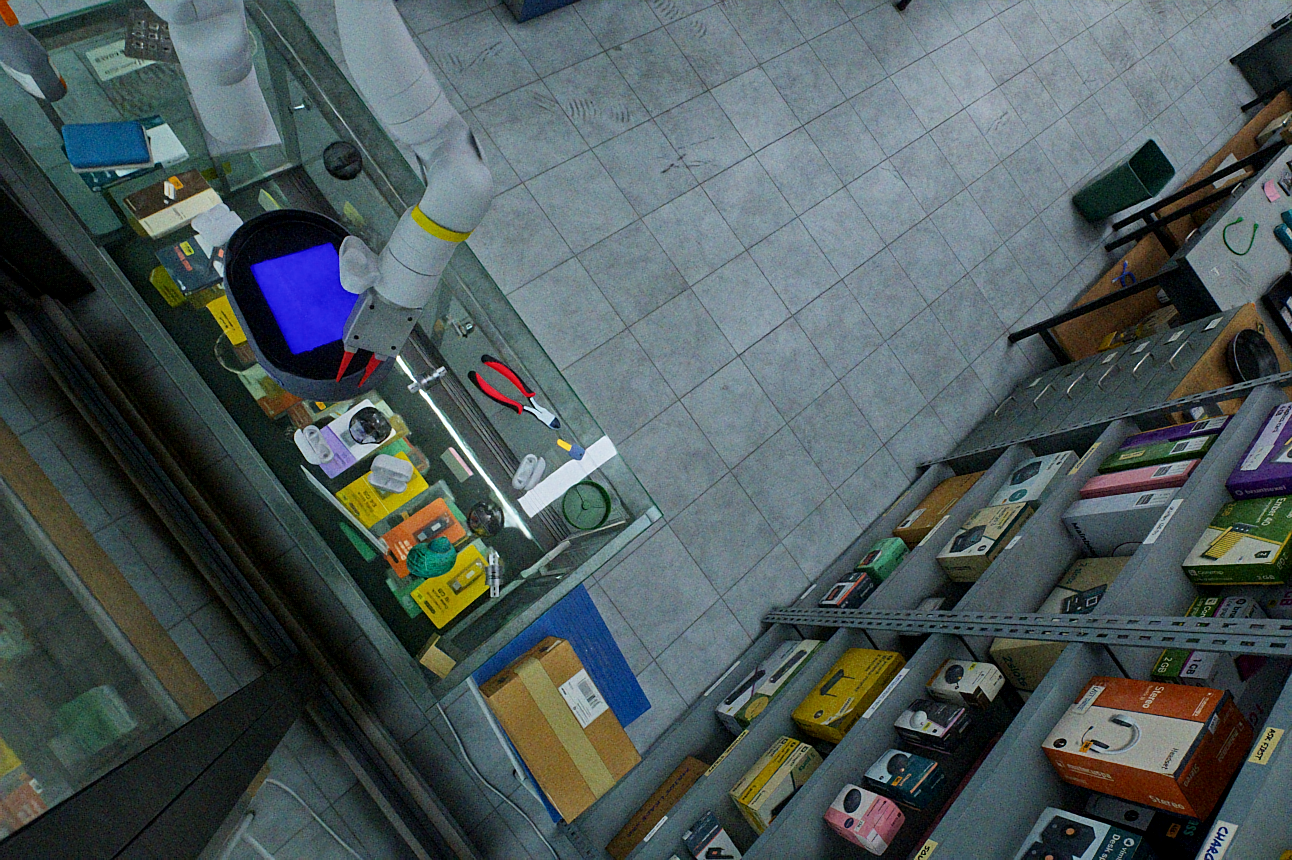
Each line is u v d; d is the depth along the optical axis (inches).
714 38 109.23
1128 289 99.31
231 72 38.36
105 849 17.35
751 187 105.68
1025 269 123.53
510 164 92.27
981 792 43.75
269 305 40.22
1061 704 47.43
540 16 98.72
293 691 51.05
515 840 75.88
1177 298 96.21
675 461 91.81
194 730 28.13
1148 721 42.50
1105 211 128.68
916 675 60.07
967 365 113.78
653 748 78.88
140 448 65.56
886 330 109.23
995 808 43.87
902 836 56.48
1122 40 149.61
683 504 90.94
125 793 20.01
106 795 19.04
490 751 76.81
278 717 41.88
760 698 76.74
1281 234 98.80
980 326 116.67
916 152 119.93
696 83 106.10
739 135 106.95
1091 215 131.01
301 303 40.86
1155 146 125.53
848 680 68.46
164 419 72.37
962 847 42.48
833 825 53.42
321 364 40.42
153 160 42.26
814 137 112.32
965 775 59.65
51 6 76.65
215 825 23.95
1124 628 47.84
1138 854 39.12
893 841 56.11
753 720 73.80
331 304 41.44
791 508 96.54
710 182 103.17
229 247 39.28
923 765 53.19
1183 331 90.30
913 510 97.64
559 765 55.50
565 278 91.66
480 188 29.94
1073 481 71.53
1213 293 91.00
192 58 36.95
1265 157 112.79
